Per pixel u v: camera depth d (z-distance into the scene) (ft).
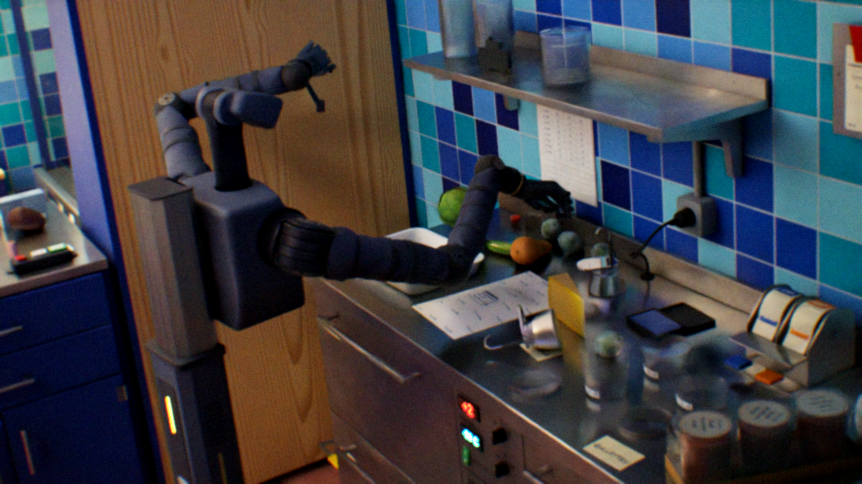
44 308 9.556
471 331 7.636
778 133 7.026
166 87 9.889
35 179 17.562
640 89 7.512
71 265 9.680
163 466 10.564
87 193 10.295
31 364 9.586
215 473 7.668
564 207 8.895
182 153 8.559
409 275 7.531
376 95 11.020
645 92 7.425
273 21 10.304
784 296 6.787
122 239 9.937
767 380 6.455
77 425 9.907
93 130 9.618
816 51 6.619
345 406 9.123
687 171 7.840
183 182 7.877
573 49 8.573
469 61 8.806
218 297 7.559
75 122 10.050
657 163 8.099
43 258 9.672
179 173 8.376
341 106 10.840
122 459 10.195
